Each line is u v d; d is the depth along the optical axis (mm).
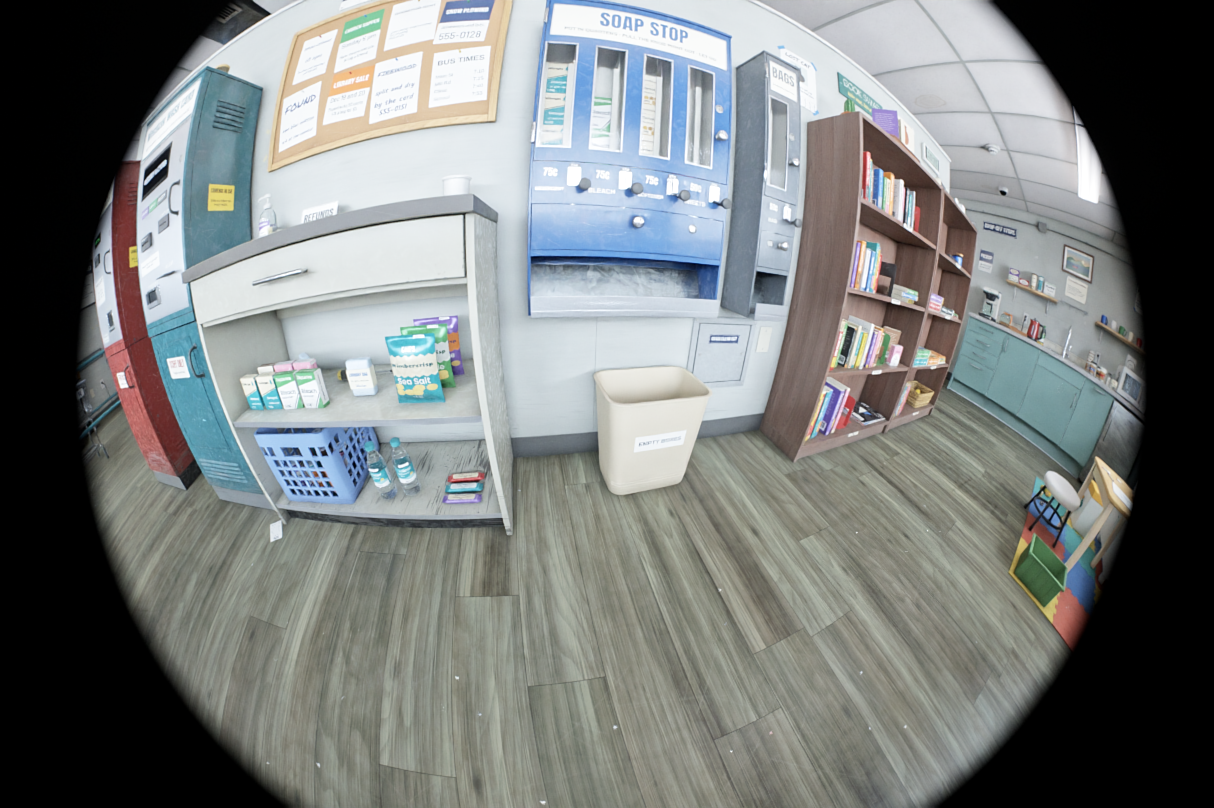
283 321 755
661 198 784
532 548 847
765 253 923
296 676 269
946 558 627
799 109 713
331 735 189
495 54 598
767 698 424
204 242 344
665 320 1140
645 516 997
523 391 1125
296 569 544
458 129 701
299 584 507
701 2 595
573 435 1252
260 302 418
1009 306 1545
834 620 577
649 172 745
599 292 967
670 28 539
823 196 941
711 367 1270
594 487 1115
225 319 398
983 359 1757
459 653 513
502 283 951
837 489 1079
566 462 1235
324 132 536
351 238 451
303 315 779
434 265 527
